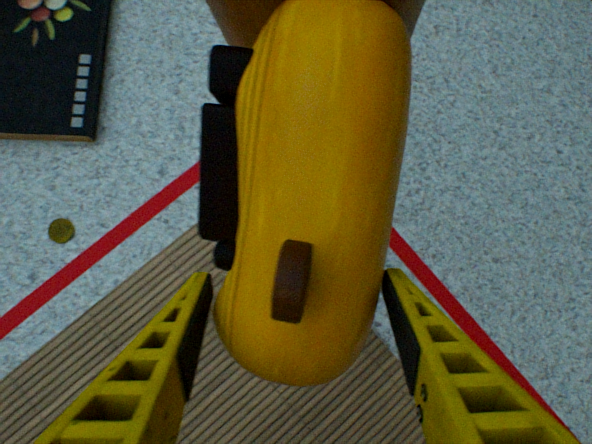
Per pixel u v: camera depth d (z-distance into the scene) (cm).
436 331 9.6
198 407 29.3
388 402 30.5
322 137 9.1
